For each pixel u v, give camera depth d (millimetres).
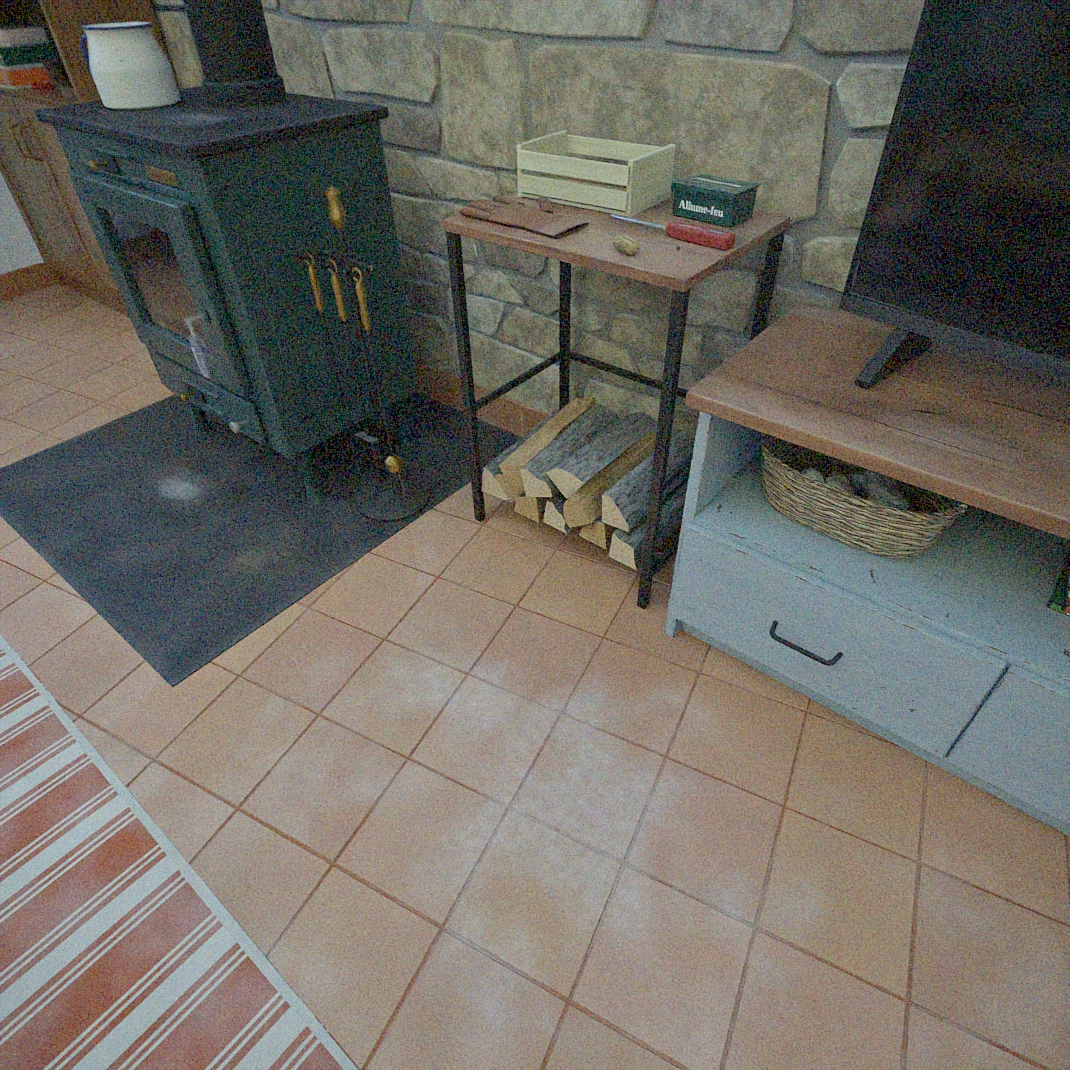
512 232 1141
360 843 1062
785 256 1243
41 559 1583
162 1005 900
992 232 858
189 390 1712
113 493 1768
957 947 936
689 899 990
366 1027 880
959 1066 837
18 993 913
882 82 1019
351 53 1643
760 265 1281
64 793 1133
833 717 1218
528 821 1084
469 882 1016
